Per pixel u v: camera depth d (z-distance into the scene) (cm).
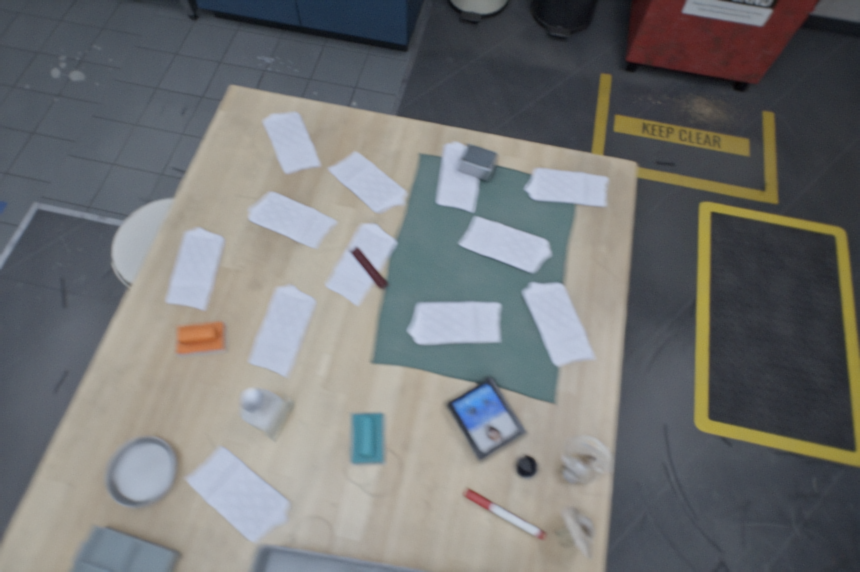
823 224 212.6
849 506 170.3
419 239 107.8
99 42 245.1
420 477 89.6
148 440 89.5
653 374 186.6
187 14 253.5
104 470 89.1
